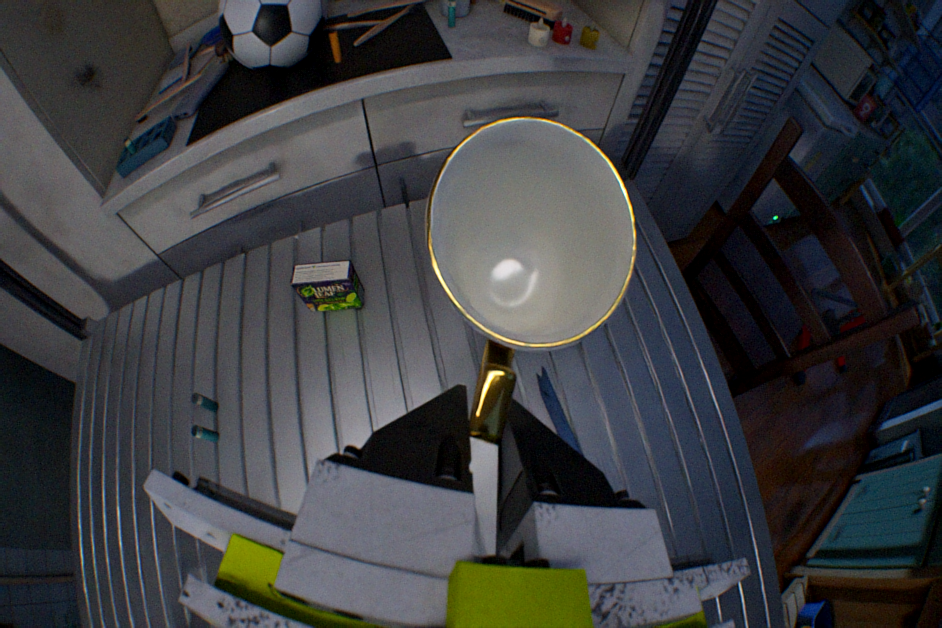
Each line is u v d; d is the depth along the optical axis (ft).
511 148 0.447
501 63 1.550
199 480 0.232
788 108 3.105
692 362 1.500
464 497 0.256
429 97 1.689
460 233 0.562
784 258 1.770
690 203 3.650
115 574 0.877
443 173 0.399
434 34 1.585
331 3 1.859
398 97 1.624
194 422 1.239
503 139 0.426
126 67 1.169
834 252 1.334
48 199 0.841
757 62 1.839
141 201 1.316
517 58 1.545
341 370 1.390
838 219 1.227
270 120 1.349
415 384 1.390
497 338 0.385
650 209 3.489
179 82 1.524
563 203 0.537
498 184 0.532
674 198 3.481
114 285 1.610
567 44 1.656
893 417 3.243
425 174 2.179
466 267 0.670
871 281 1.121
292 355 1.397
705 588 0.264
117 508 1.009
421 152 2.009
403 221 1.689
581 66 1.668
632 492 1.269
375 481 0.245
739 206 1.930
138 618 0.829
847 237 1.203
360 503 0.228
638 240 1.748
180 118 1.323
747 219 1.937
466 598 0.167
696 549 1.174
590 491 0.303
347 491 0.232
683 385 1.470
